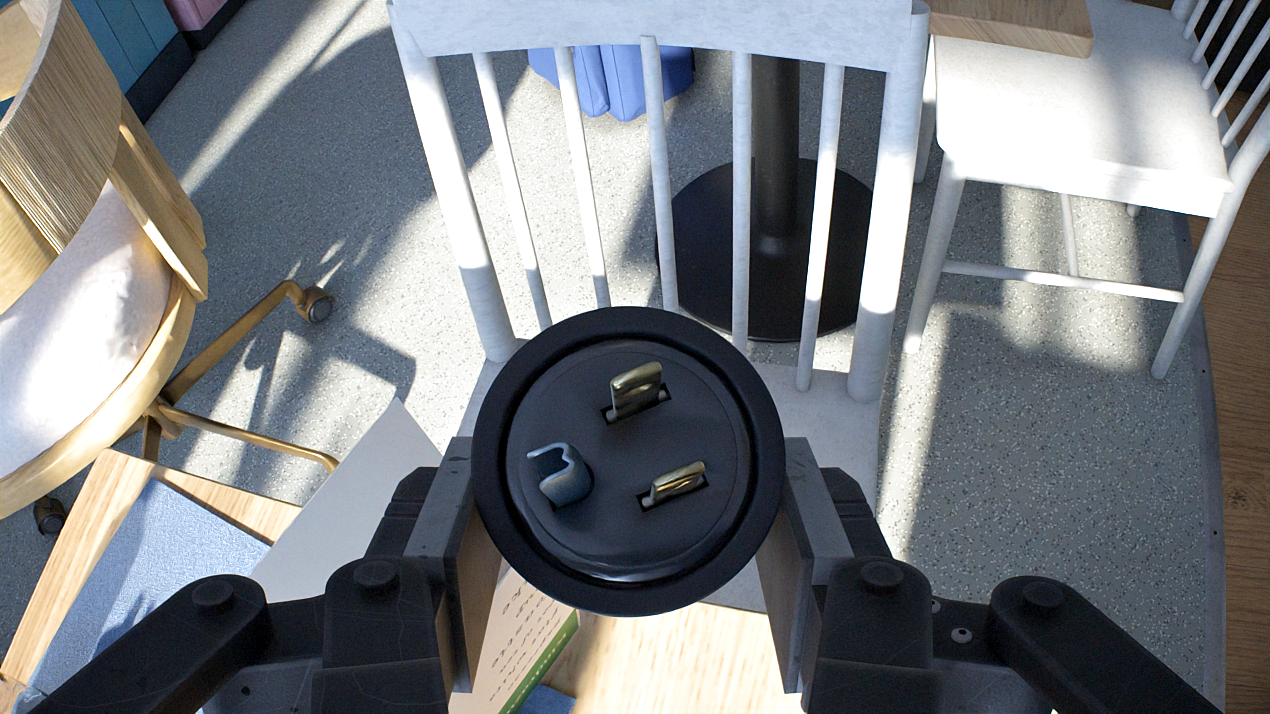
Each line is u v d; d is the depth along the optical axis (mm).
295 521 277
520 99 1863
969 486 1233
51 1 840
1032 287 1416
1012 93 1045
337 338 1549
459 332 1519
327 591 94
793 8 555
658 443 119
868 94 1738
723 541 117
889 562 100
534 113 1829
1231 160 940
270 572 273
